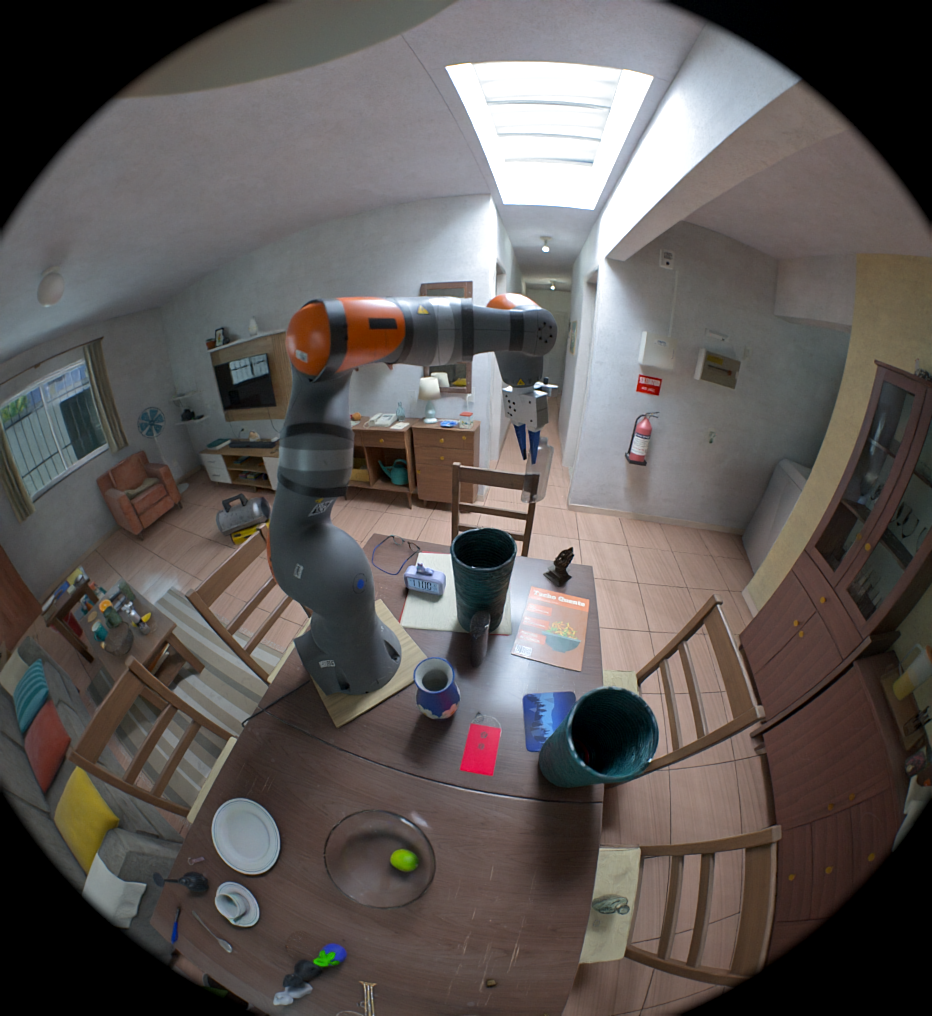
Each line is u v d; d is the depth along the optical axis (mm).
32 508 1005
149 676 488
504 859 355
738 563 2067
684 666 747
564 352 6531
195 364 2650
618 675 982
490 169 1080
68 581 963
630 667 1441
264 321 2248
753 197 571
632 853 443
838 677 547
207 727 633
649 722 372
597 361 2000
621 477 2460
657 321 1707
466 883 311
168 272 1407
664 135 381
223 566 815
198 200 689
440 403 2427
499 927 220
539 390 689
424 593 977
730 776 790
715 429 1985
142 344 2171
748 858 169
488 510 1454
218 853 244
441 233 1654
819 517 1080
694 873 451
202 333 2397
